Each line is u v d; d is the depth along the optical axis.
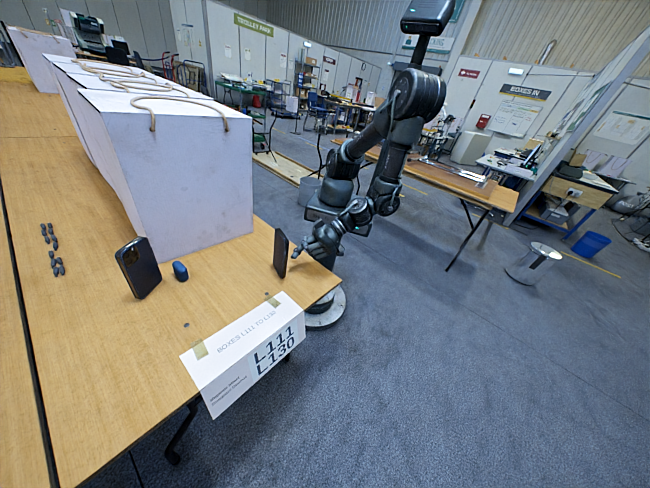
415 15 0.698
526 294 2.115
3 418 0.367
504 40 9.443
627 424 1.287
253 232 0.905
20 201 0.793
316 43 9.074
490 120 6.938
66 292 0.559
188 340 0.522
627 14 7.439
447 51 10.721
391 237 2.495
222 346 0.525
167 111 0.534
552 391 1.366
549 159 3.185
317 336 1.367
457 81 7.122
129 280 0.529
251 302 0.638
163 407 0.417
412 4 0.707
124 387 0.430
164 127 0.520
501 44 9.539
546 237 3.366
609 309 2.173
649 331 2.015
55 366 0.436
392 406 1.135
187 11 6.542
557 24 8.406
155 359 0.478
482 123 6.944
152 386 0.440
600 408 1.335
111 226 0.778
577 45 8.292
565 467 1.062
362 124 10.116
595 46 8.038
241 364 0.515
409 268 2.097
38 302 0.526
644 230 4.393
